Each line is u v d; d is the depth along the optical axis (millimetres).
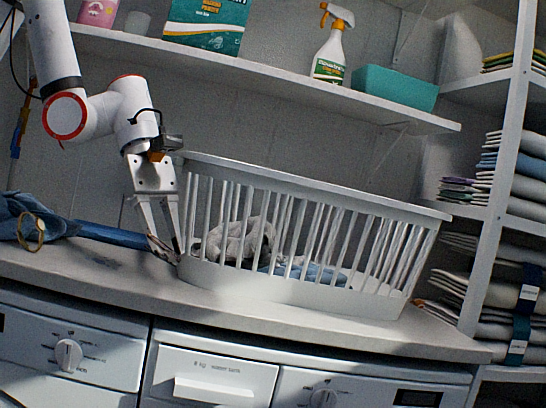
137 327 827
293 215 1476
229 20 1243
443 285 1341
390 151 1411
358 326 944
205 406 857
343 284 1089
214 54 1134
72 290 792
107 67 1346
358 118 1463
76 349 796
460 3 1315
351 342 887
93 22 1146
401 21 1485
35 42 804
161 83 1378
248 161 1441
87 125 844
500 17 1555
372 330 935
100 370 818
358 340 890
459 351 932
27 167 1325
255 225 1068
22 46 1291
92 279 812
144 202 888
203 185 1423
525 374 1160
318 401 881
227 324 844
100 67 1342
